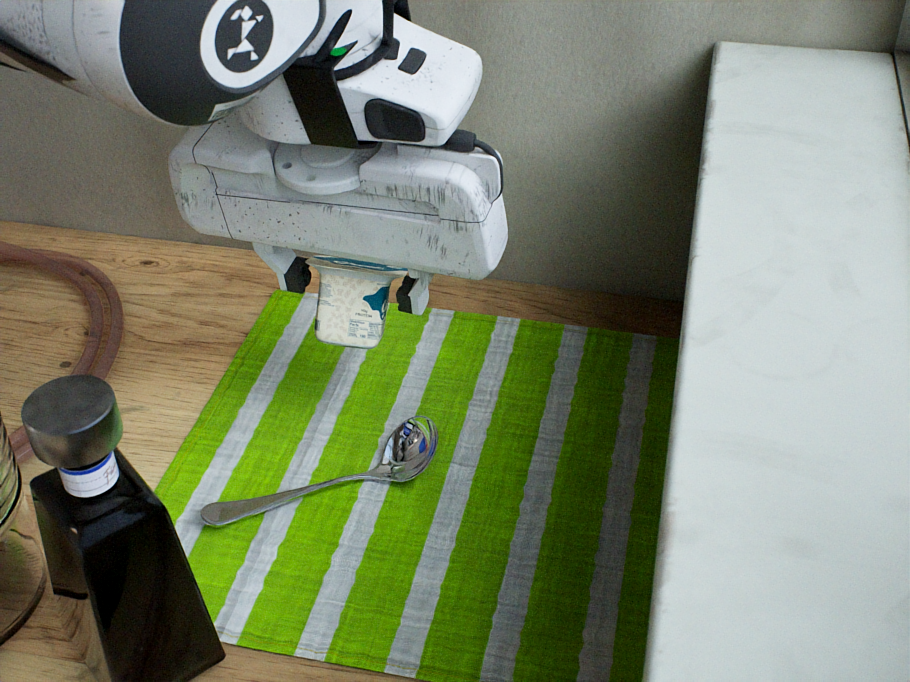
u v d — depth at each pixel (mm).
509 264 893
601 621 632
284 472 727
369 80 568
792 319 504
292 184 630
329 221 659
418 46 593
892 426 447
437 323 853
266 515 698
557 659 612
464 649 617
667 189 824
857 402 459
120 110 886
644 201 834
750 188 595
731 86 692
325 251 678
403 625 630
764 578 387
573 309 867
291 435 755
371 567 664
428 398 784
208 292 889
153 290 891
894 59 725
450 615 636
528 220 865
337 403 781
